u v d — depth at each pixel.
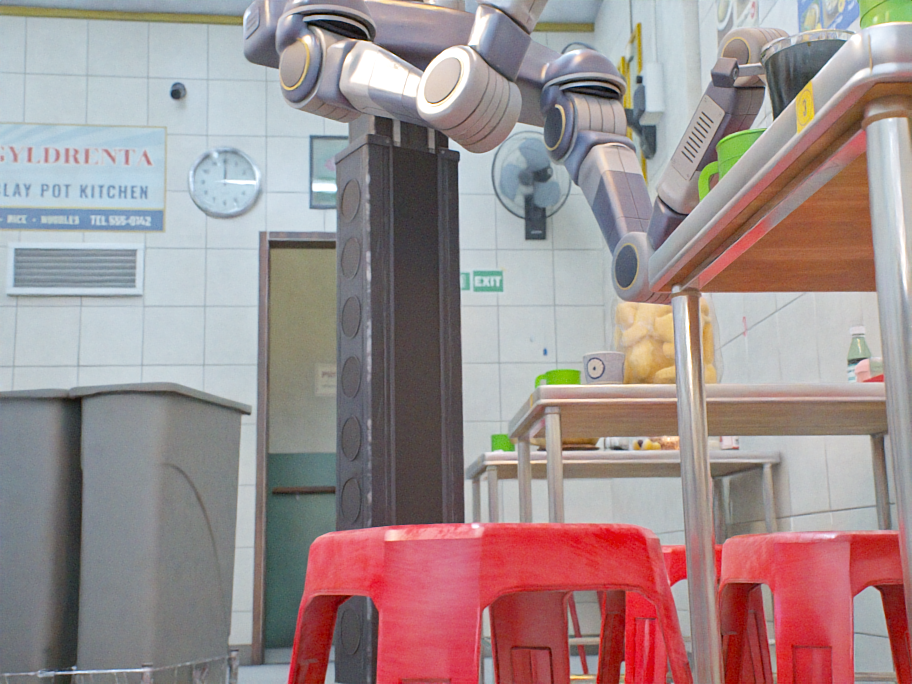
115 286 6.171
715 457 3.581
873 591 2.994
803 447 3.447
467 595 0.925
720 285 1.327
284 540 7.382
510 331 6.317
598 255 6.431
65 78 6.382
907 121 0.803
